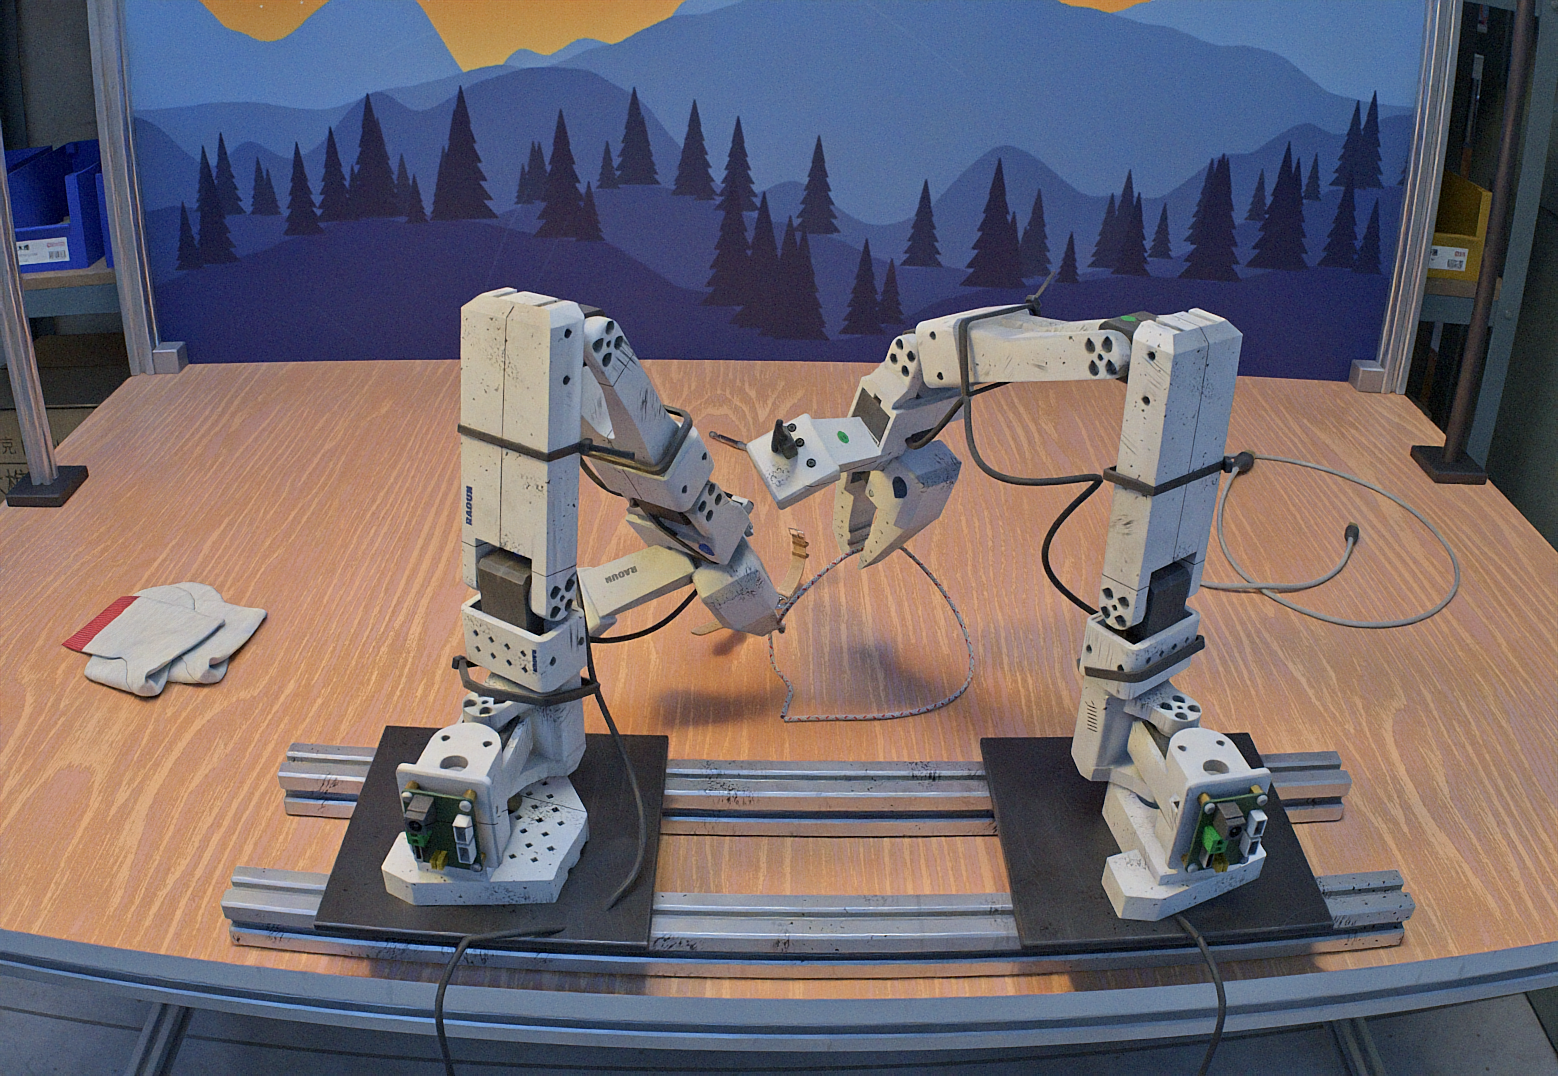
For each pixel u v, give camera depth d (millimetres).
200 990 621
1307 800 693
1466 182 1376
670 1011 596
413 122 1188
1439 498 1065
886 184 1219
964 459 1111
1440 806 700
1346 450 1149
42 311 1329
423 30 1146
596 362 571
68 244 1314
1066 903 597
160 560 939
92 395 1472
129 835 667
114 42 1110
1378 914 590
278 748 746
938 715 792
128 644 821
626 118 1190
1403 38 1130
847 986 598
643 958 597
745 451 1118
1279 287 1259
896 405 680
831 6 1139
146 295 1245
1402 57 1139
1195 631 616
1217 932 575
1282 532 1004
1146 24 1139
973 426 1172
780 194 1225
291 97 1173
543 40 1153
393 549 961
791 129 1195
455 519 1004
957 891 656
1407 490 1077
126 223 1198
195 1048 1460
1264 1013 621
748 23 1147
